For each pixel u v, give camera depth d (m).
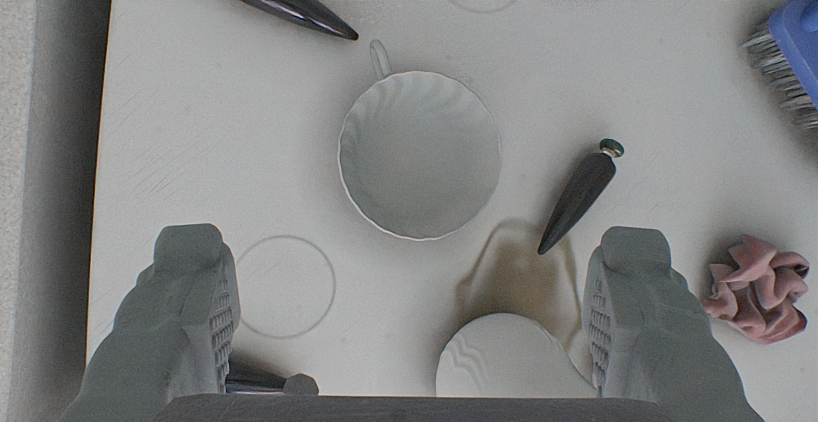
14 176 0.261
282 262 0.303
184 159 0.290
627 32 0.354
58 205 0.308
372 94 0.278
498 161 0.289
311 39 0.305
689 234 0.369
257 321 0.301
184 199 0.291
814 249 0.397
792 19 0.342
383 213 0.292
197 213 0.292
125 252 0.284
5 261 0.261
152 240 0.287
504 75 0.334
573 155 0.346
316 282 0.308
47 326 0.301
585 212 0.329
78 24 0.315
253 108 0.298
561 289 0.346
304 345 0.307
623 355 0.100
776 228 0.388
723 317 0.356
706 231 0.372
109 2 0.365
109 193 0.282
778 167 0.387
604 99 0.351
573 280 0.347
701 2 0.369
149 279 0.118
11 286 0.262
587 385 0.234
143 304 0.107
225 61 0.295
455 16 0.326
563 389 0.229
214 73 0.293
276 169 0.302
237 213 0.297
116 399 0.079
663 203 0.363
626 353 0.099
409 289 0.322
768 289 0.358
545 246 0.328
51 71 0.285
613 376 0.102
